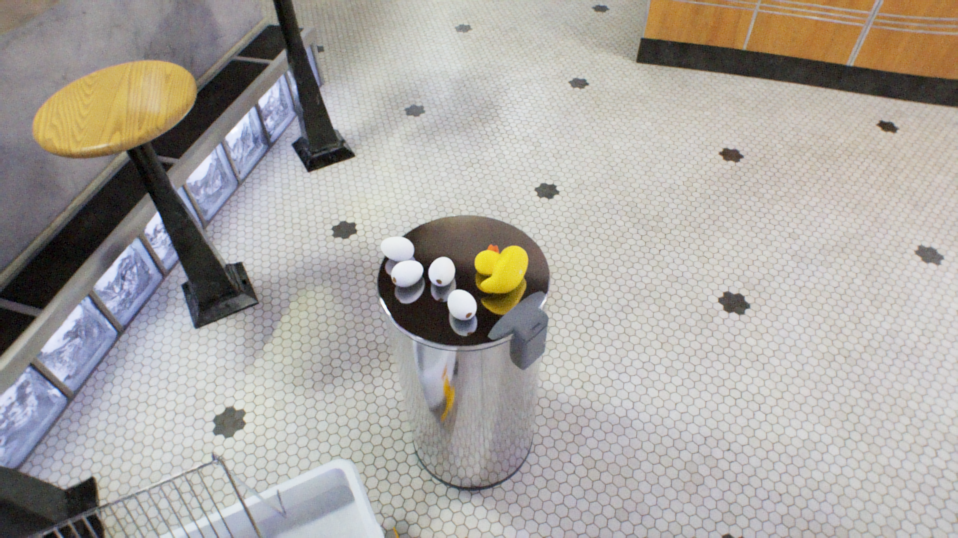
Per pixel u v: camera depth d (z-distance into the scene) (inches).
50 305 56.35
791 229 75.09
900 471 53.92
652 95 95.80
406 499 53.42
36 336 54.46
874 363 61.75
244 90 81.13
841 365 61.71
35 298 56.98
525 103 95.11
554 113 93.08
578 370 61.91
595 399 59.67
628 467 55.00
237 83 82.15
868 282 69.09
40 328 54.75
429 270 38.41
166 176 55.98
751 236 74.39
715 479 54.08
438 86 98.94
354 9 118.36
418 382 41.21
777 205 78.07
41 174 60.71
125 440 57.57
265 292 69.82
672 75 99.69
